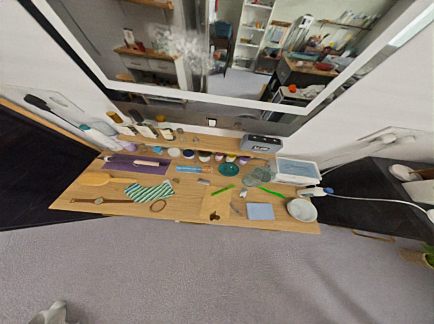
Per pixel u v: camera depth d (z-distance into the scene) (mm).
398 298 882
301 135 410
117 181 447
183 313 738
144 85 255
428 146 400
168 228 989
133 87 262
